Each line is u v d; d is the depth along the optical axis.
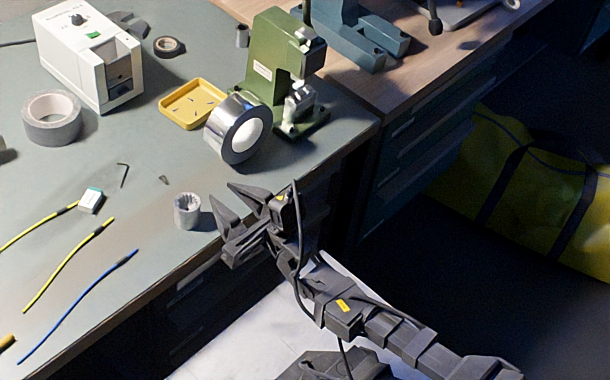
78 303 1.144
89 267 1.190
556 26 2.738
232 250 1.037
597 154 2.268
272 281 1.660
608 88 3.119
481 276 2.371
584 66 3.205
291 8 1.686
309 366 1.189
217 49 1.603
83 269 1.186
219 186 1.338
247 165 1.381
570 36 2.719
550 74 3.139
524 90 3.045
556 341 2.237
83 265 1.191
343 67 1.611
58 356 1.086
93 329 1.120
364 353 1.150
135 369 1.598
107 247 1.220
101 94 1.384
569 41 2.732
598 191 2.245
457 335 2.211
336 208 1.882
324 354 1.206
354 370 1.108
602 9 2.605
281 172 1.379
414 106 1.628
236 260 1.045
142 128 1.415
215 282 1.428
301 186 1.402
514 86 3.055
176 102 1.471
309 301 1.369
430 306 2.270
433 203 2.561
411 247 2.418
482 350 2.186
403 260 2.379
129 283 1.179
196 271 1.277
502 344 2.208
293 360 1.283
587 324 2.292
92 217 1.259
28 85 1.460
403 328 0.970
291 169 1.387
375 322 0.976
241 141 1.381
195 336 1.528
